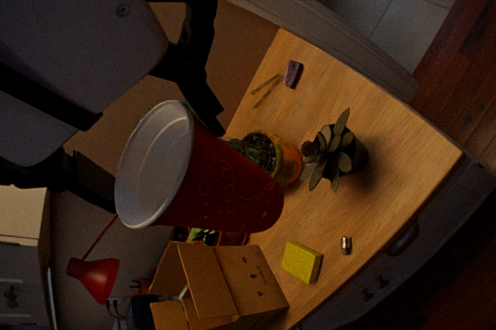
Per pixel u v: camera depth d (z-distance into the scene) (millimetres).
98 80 107
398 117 418
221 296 493
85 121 116
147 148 194
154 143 194
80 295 1157
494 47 805
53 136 113
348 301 731
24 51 80
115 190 176
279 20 689
